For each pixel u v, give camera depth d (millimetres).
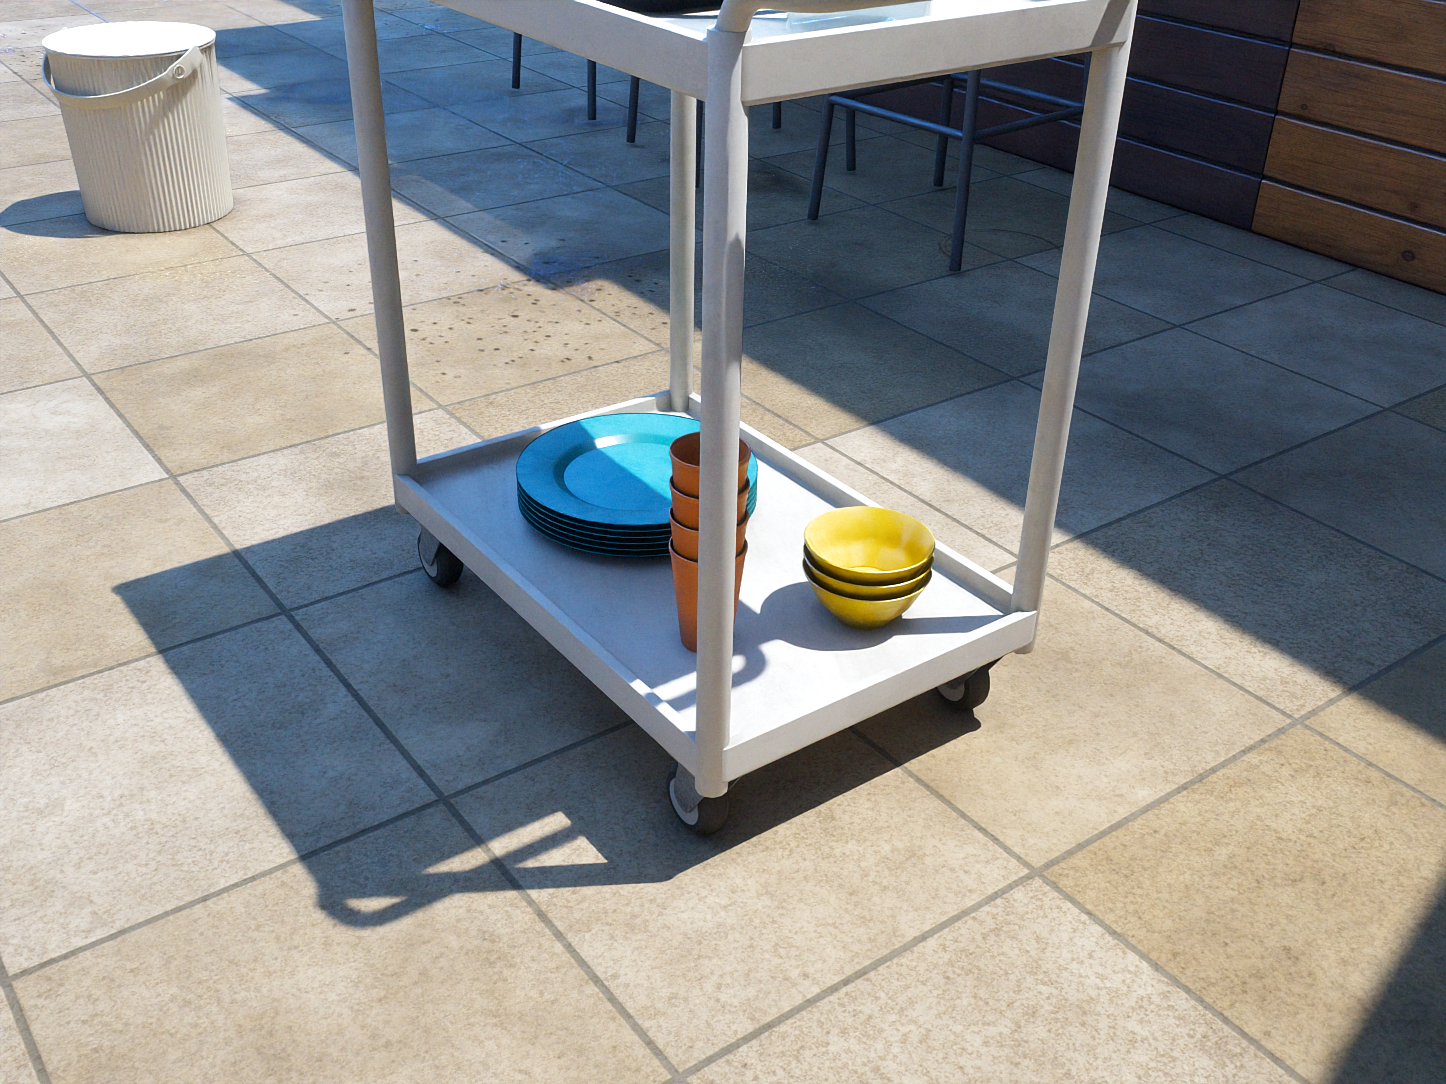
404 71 3994
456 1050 1149
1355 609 1738
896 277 2683
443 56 4163
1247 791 1444
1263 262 2801
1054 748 1496
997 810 1411
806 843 1364
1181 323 2519
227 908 1276
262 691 1549
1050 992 1215
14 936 1242
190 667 1583
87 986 1197
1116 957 1250
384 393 1616
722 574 1154
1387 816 1416
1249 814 1414
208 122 2785
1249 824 1402
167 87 2669
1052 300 2600
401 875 1316
